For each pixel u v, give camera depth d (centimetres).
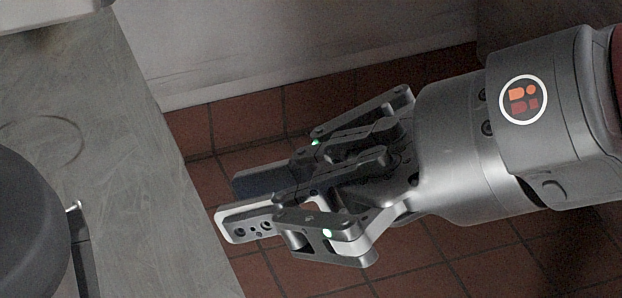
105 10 182.3
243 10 287.3
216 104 297.8
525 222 284.3
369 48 302.9
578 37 67.2
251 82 298.3
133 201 154.3
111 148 161.3
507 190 71.9
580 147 66.6
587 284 270.7
